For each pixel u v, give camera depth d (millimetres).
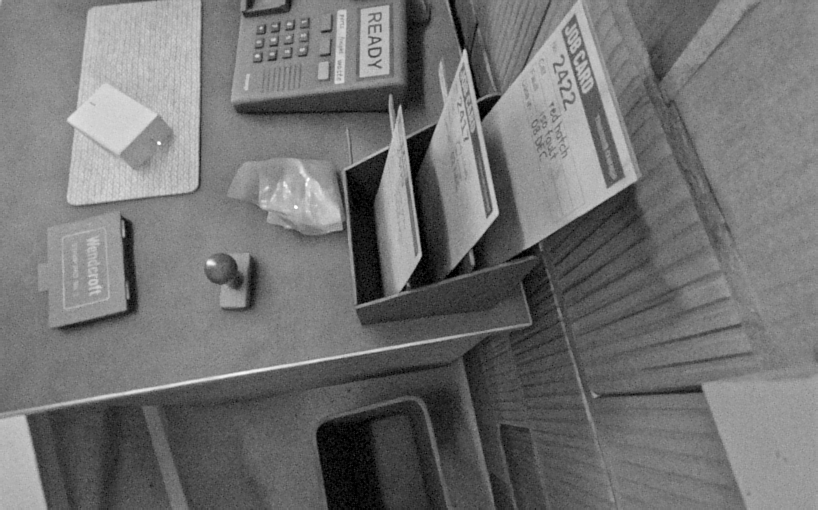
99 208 542
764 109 218
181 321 499
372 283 509
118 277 499
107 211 541
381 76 535
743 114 230
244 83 568
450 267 383
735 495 281
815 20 189
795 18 197
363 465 1128
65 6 641
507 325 499
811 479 124
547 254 519
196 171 553
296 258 523
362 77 539
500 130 366
